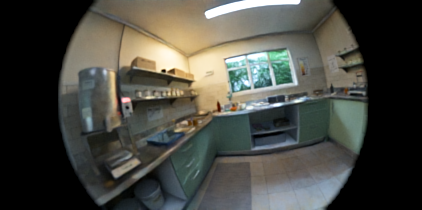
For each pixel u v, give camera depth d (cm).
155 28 116.0
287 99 155.8
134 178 33.9
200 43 197.5
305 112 114.7
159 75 128.2
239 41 200.4
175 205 60.4
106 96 45.4
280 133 167.1
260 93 196.6
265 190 73.4
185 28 137.7
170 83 172.6
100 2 30.8
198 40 184.0
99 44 53.0
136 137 92.0
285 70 269.3
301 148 118.0
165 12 92.0
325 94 115.0
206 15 108.7
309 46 144.5
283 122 147.0
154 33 126.5
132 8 63.9
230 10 102.7
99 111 39.3
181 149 81.5
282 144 135.4
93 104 36.0
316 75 146.8
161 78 144.8
